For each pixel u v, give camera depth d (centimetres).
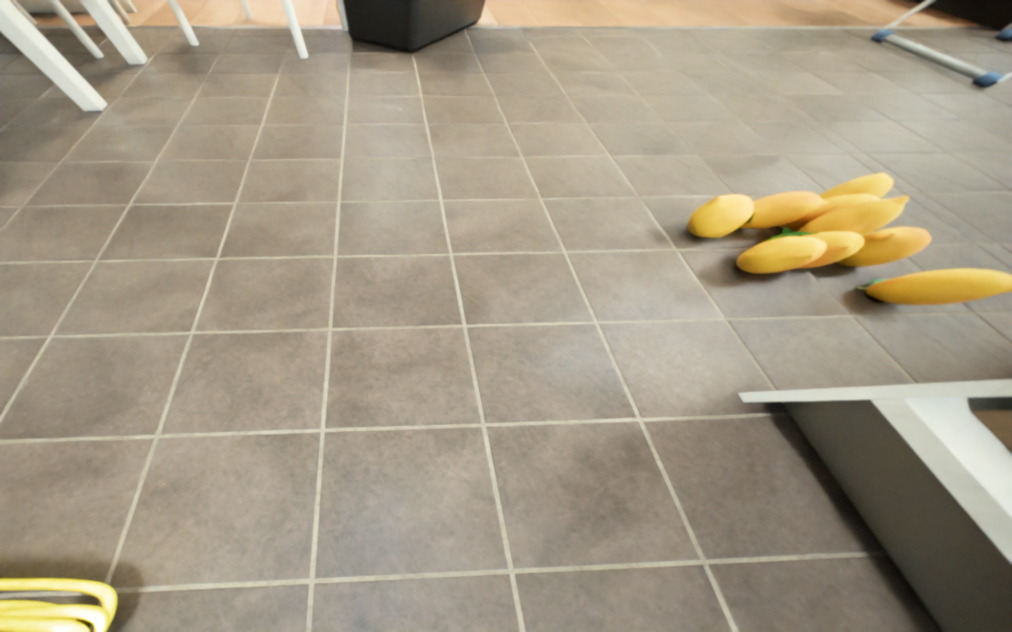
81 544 23.6
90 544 23.6
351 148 52.0
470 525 24.5
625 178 48.5
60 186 45.9
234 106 58.9
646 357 32.4
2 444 27.3
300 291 36.3
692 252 40.3
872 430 24.2
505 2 93.4
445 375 31.1
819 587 22.8
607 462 27.0
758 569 23.3
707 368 31.8
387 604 22.0
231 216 43.0
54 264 38.1
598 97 62.3
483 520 24.7
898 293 34.0
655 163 50.6
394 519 24.7
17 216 42.4
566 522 24.7
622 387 30.6
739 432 28.5
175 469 26.4
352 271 38.0
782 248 33.0
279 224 42.2
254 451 27.2
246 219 42.6
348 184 46.9
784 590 22.7
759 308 35.8
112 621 21.4
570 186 47.2
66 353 31.9
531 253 40.0
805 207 36.3
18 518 24.5
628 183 47.9
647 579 22.9
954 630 21.1
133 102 59.3
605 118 58.0
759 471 26.8
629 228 42.5
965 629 20.6
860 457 24.9
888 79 68.2
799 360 32.4
